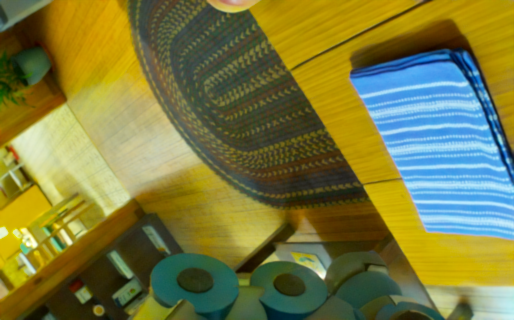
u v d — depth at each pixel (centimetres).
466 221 63.8
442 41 52.8
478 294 196.8
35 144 665.3
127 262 418.7
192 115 282.4
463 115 54.7
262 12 70.8
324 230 254.5
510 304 185.9
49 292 406.4
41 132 594.0
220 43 224.1
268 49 203.4
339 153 209.8
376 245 202.0
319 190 236.0
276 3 67.7
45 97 431.2
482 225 62.0
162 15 244.4
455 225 65.8
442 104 56.1
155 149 352.1
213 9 213.2
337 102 70.8
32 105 425.3
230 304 13.8
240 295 14.2
